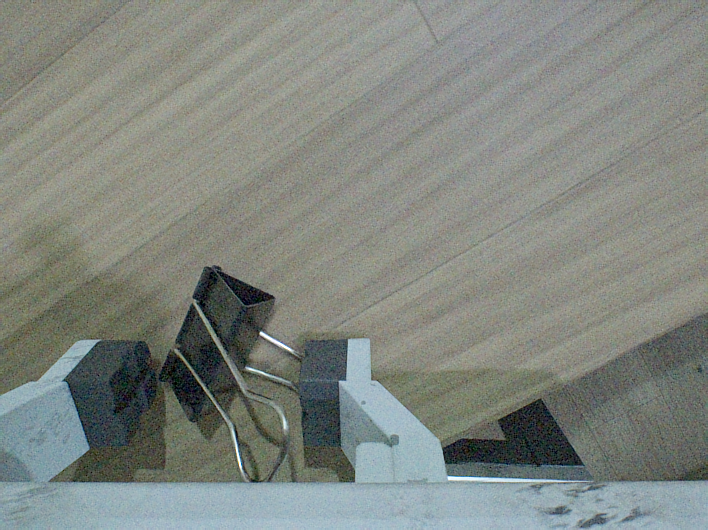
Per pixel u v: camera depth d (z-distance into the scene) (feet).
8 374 0.392
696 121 0.321
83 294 0.370
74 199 0.349
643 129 0.323
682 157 0.327
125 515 0.178
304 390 0.301
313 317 0.369
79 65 0.324
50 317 0.376
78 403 0.307
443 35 0.311
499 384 0.379
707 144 0.324
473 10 0.307
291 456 0.404
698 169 0.329
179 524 0.174
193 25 0.315
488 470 1.097
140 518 0.176
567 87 0.318
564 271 0.352
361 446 0.240
